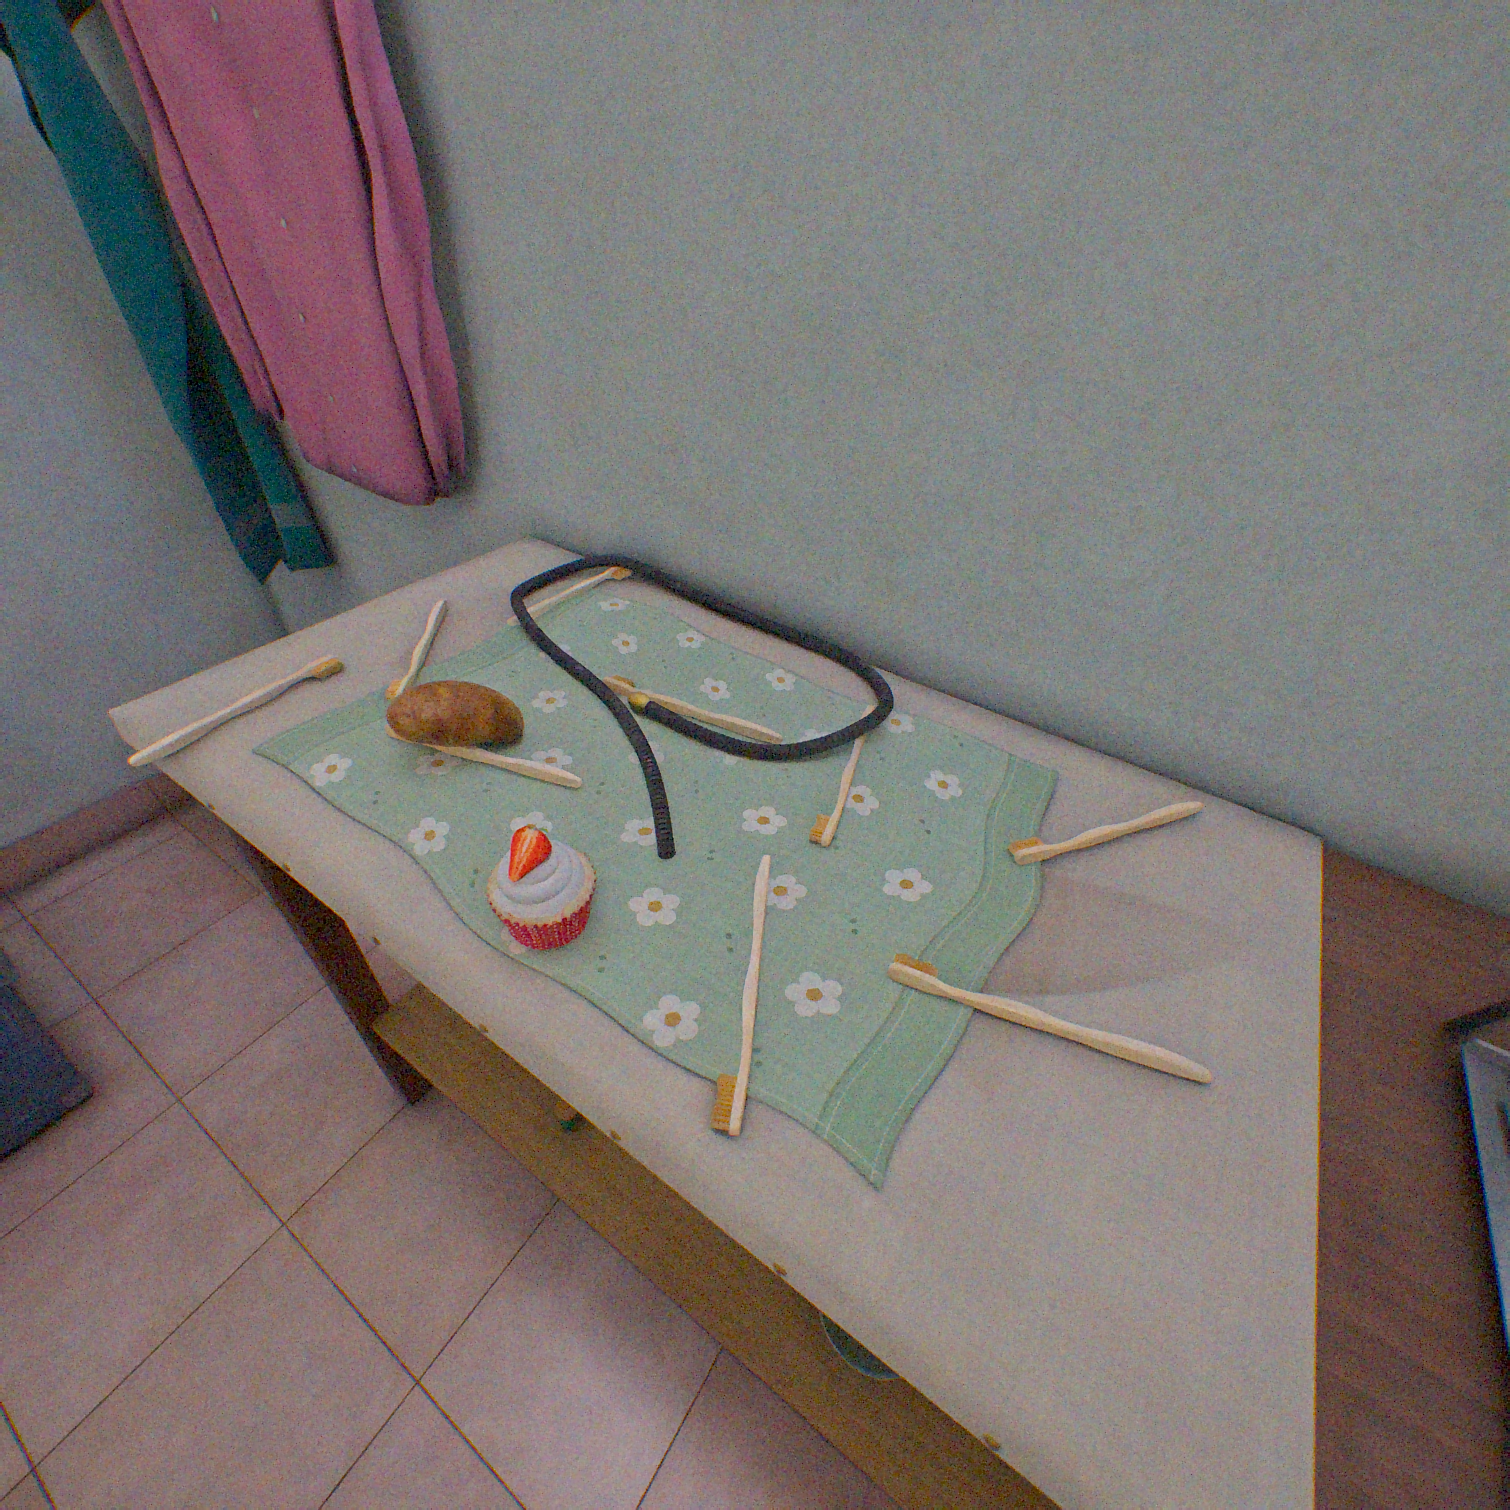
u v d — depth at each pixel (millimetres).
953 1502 638
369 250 743
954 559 629
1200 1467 280
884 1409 683
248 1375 874
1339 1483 286
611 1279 966
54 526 1231
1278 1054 417
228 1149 1067
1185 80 400
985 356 530
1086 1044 416
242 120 766
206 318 1042
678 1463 833
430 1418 852
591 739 606
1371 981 471
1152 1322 315
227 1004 1244
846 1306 319
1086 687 622
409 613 757
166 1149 1062
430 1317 925
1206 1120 384
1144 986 448
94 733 1411
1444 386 406
